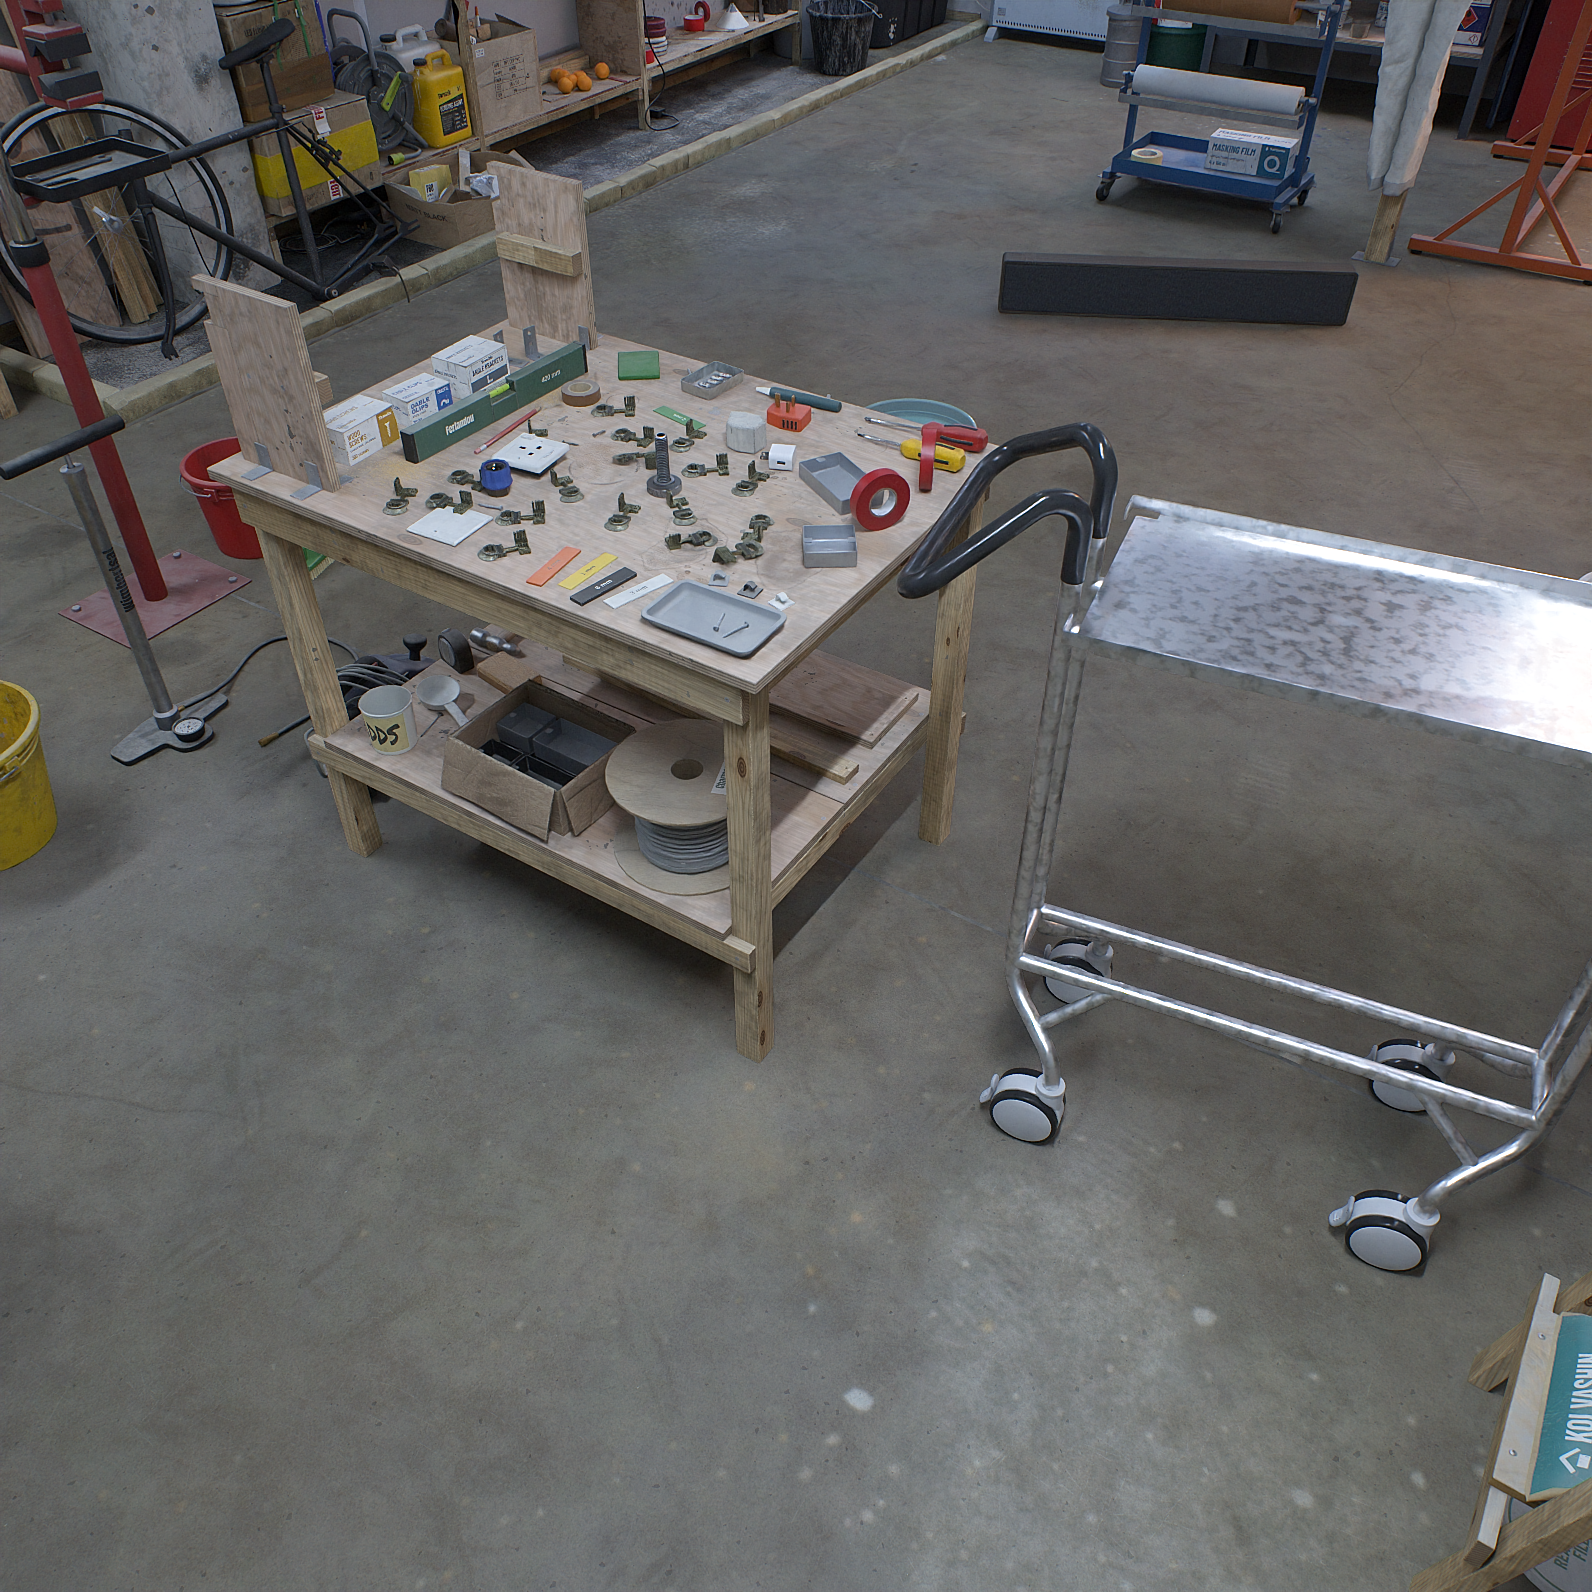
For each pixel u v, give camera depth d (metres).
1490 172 5.570
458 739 2.280
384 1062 2.258
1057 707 1.749
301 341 1.905
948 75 6.694
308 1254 2.002
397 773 2.341
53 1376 1.871
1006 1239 2.016
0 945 2.455
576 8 5.814
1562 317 4.499
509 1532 1.719
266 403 2.011
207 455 3.406
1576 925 2.487
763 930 2.069
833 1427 1.813
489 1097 2.206
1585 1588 1.674
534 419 2.227
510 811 2.218
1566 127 5.662
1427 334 4.411
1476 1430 1.815
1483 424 3.946
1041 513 1.545
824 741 2.405
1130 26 6.336
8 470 2.408
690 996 2.362
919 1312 1.932
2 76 3.958
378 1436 1.807
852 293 4.688
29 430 3.925
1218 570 1.685
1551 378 4.165
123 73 4.090
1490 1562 1.517
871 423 2.216
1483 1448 1.798
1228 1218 2.043
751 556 1.903
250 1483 1.765
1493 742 1.426
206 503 3.315
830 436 2.183
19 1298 1.955
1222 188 5.084
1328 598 1.638
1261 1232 2.026
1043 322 4.502
